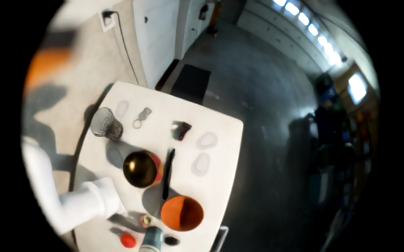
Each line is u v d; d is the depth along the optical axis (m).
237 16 2.670
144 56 0.663
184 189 0.303
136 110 0.356
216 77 1.654
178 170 0.321
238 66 1.908
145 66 0.744
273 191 1.188
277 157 1.394
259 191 1.159
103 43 0.285
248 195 1.118
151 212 0.250
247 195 1.116
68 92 0.204
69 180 0.221
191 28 1.369
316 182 1.171
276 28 2.448
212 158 0.356
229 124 0.415
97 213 0.131
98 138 0.285
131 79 0.663
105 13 0.176
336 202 1.004
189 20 1.126
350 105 1.624
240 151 1.305
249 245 0.815
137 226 0.215
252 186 1.169
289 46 2.802
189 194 0.300
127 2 0.237
